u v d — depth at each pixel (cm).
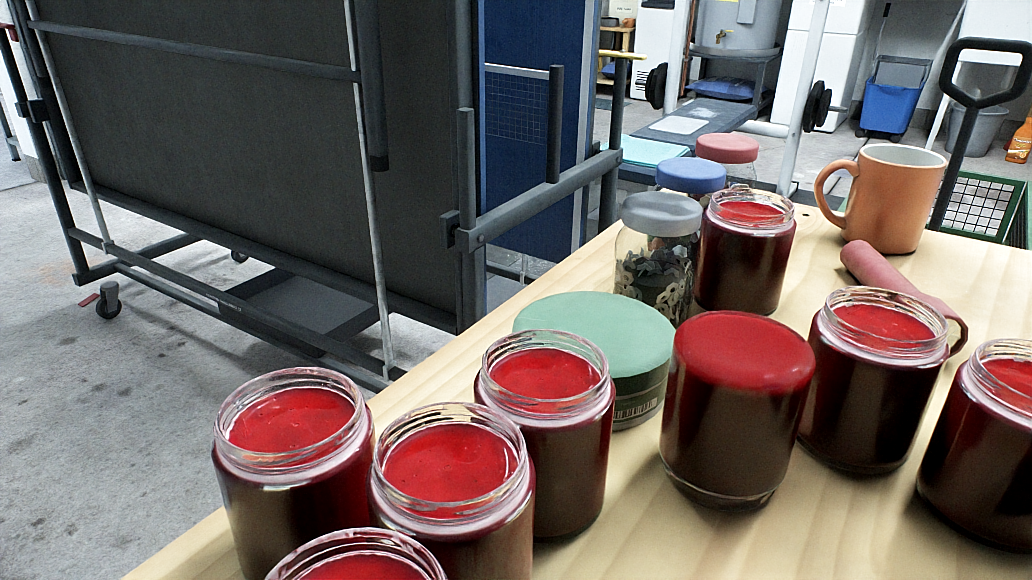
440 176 125.0
